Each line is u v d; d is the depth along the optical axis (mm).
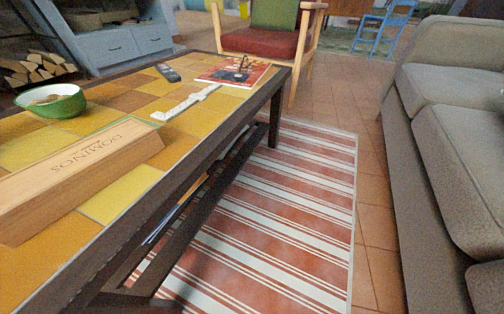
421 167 527
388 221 709
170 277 539
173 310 431
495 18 2807
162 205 249
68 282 179
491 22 738
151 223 240
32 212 200
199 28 3424
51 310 164
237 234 640
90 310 215
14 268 186
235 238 630
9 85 1148
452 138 426
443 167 401
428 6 6814
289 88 1595
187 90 505
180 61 683
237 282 538
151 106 433
